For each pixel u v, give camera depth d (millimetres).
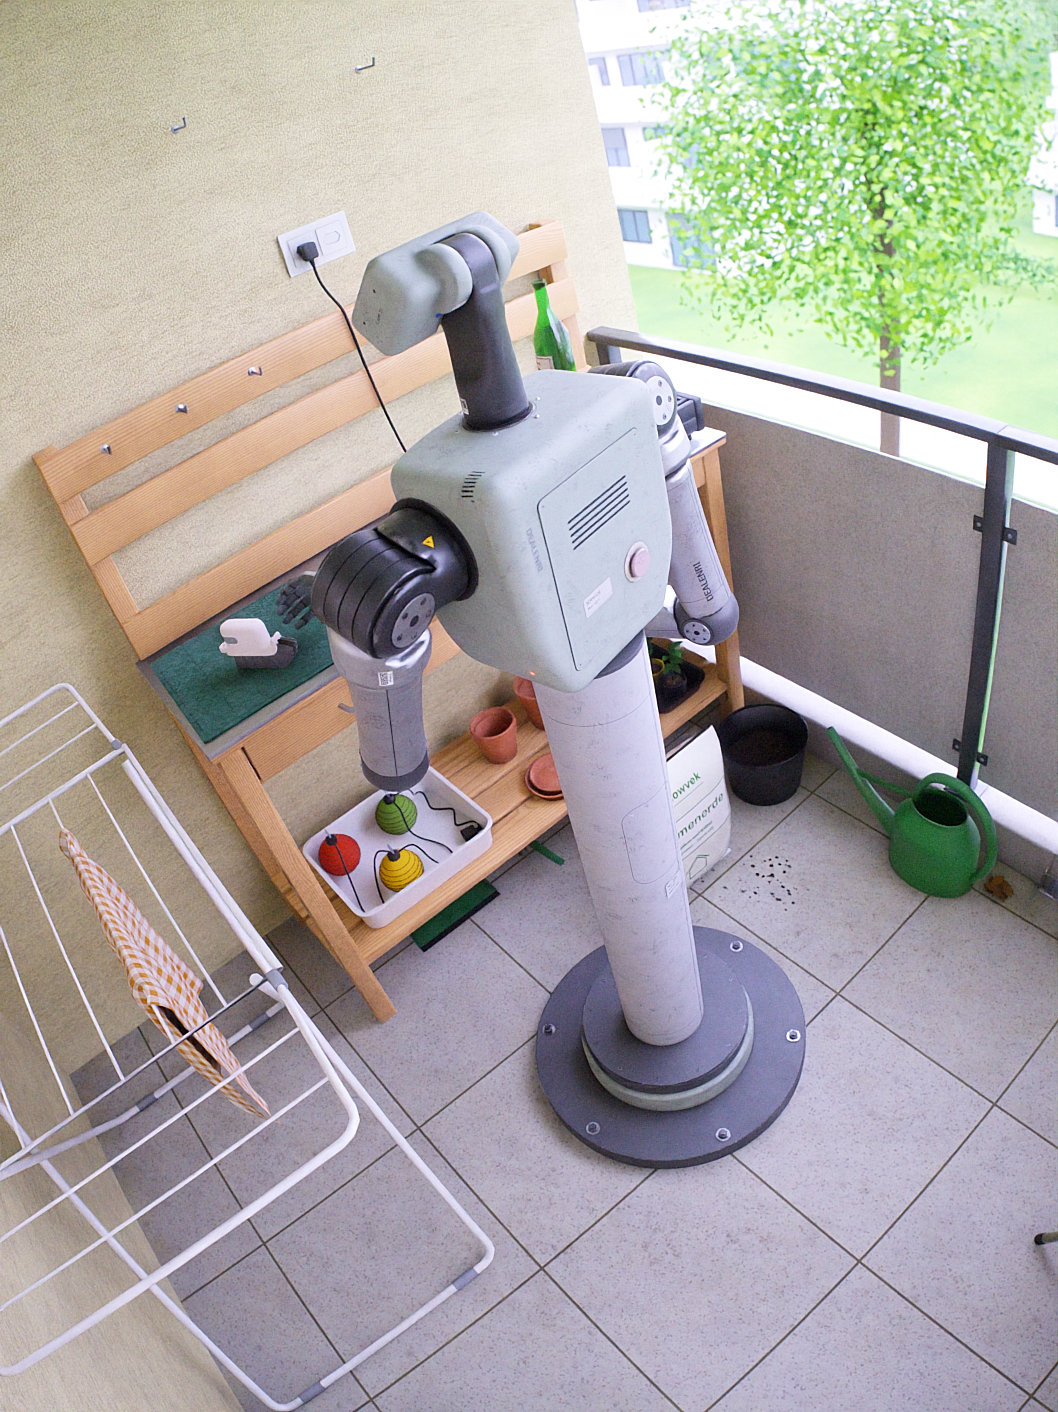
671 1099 1640
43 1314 1027
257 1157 1802
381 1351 1451
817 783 2260
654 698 1205
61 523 1551
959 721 1889
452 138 1683
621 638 1105
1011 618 1628
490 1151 1730
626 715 1157
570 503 954
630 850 1309
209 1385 1348
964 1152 1506
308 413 1699
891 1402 1207
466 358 942
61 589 1602
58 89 1202
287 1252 1629
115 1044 2087
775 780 2166
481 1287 1520
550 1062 1806
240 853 2117
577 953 2047
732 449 1991
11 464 1447
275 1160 1791
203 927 2132
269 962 1076
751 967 1870
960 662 1797
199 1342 1481
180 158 1390
